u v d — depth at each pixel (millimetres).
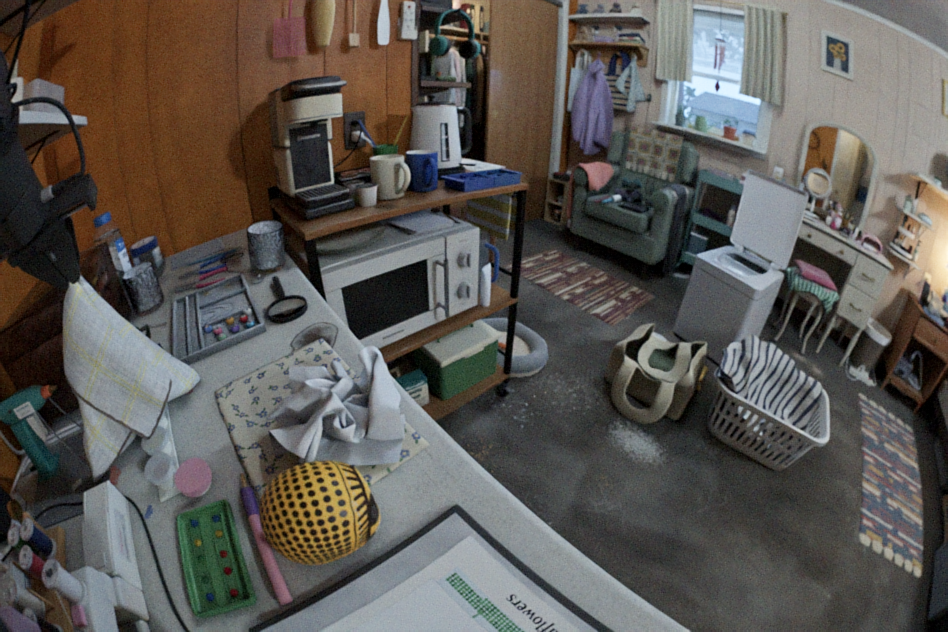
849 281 1293
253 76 658
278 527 174
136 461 237
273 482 198
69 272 170
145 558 159
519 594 193
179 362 325
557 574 211
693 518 889
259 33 601
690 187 2161
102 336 209
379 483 275
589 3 2177
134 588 123
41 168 308
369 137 902
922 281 997
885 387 1243
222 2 479
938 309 797
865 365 1368
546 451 1158
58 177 372
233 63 601
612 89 2378
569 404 1344
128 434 234
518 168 2756
